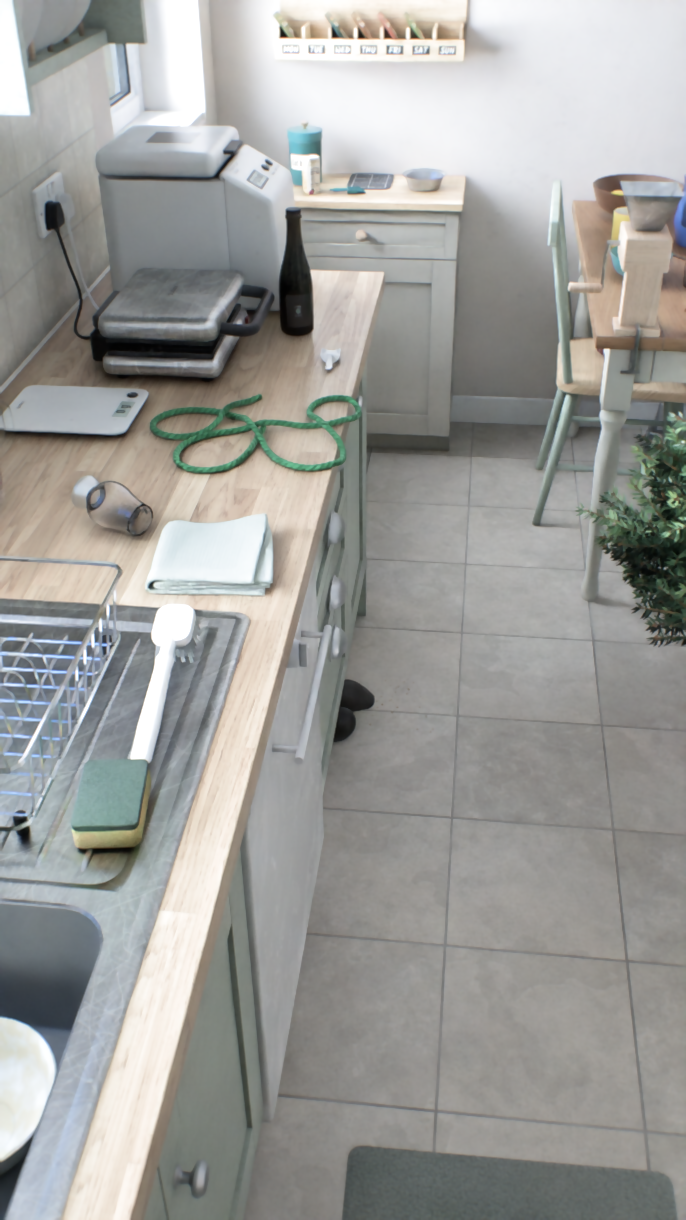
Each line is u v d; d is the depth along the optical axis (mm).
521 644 2889
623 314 2557
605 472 2813
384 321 3496
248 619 1406
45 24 1540
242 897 1404
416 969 2075
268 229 2173
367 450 3789
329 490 1720
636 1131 1816
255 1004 1556
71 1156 839
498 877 2253
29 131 2050
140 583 1479
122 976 970
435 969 2074
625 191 2529
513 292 3696
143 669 1335
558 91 3342
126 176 2157
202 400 1946
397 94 3397
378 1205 1715
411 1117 1838
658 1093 1868
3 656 1358
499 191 3522
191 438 1805
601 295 2792
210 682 1303
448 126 3431
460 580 3135
